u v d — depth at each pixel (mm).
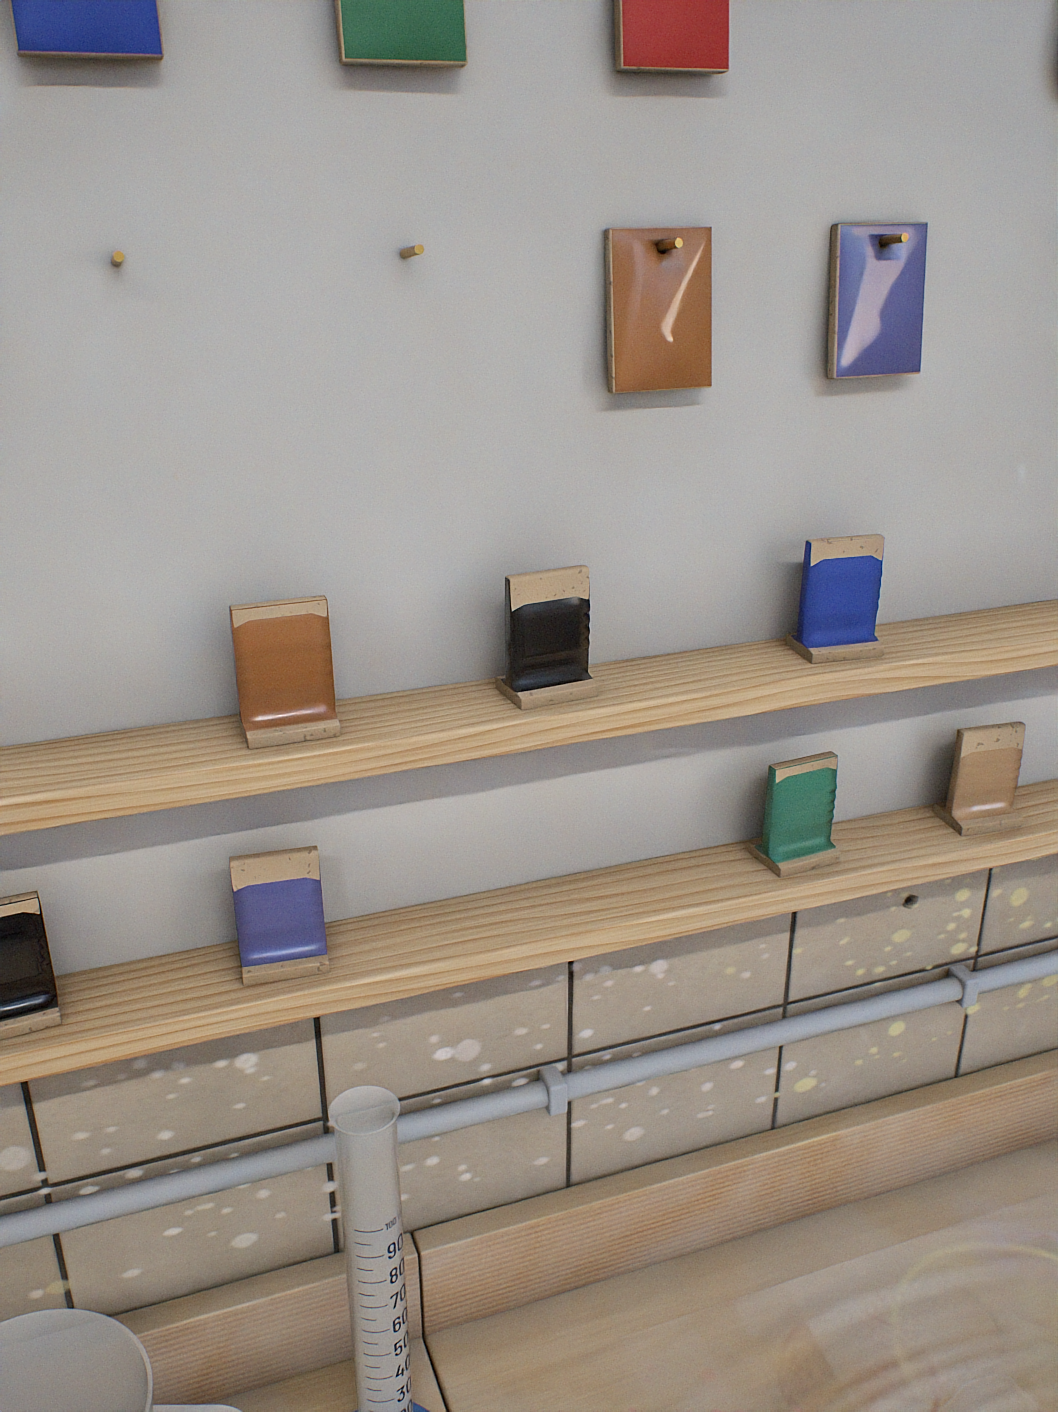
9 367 480
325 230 501
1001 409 650
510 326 543
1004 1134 908
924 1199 880
